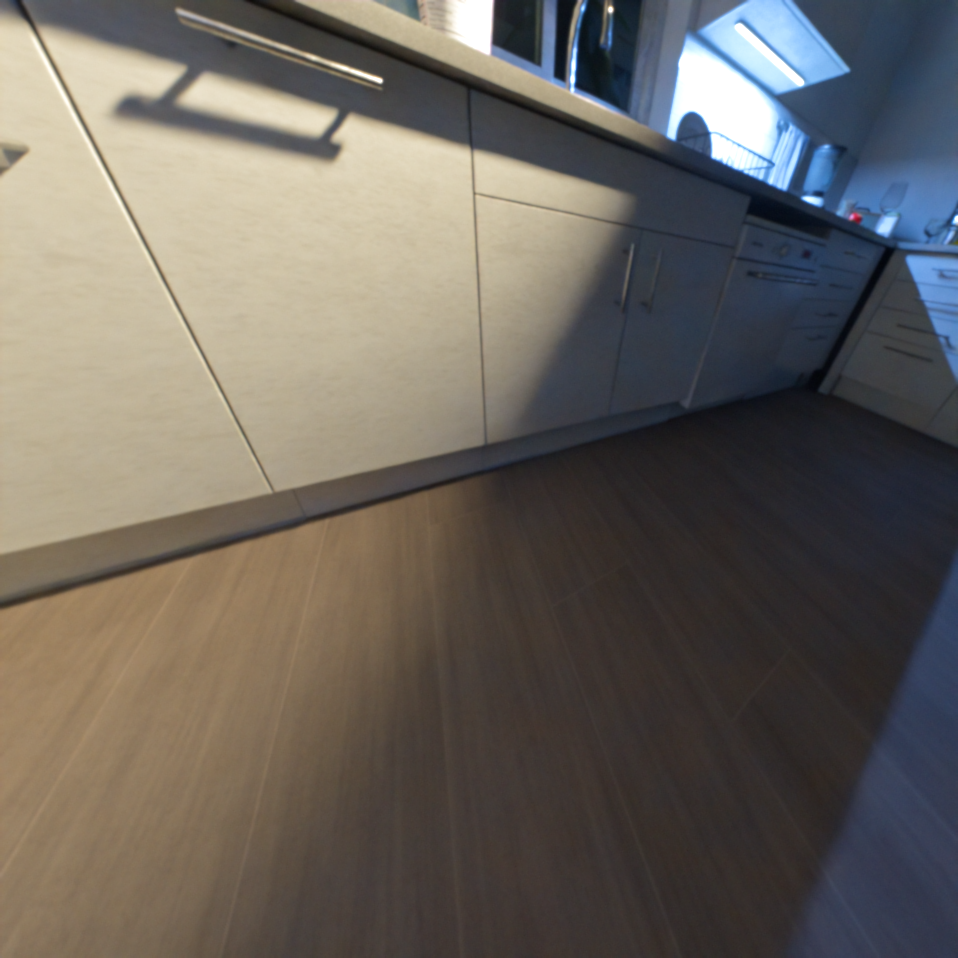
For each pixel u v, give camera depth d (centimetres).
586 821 37.4
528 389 75.5
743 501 91.8
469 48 40.3
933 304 142.7
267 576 56.0
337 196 42.7
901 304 152.2
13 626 45.4
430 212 49.0
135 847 32.0
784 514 89.4
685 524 80.8
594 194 61.9
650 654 53.8
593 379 85.9
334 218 43.5
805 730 47.8
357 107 39.9
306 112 37.9
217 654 45.8
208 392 44.8
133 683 42.1
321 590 55.2
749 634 59.0
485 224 54.0
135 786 35.1
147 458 44.6
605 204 64.2
